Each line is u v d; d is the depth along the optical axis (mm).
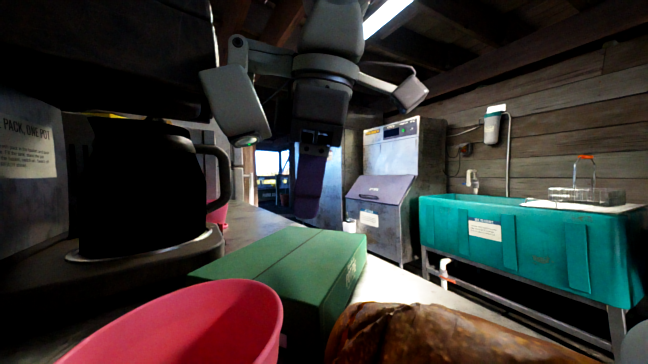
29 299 230
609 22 1774
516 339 91
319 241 295
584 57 1861
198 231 347
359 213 2523
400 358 101
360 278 276
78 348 98
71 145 500
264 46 215
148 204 293
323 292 174
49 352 198
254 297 133
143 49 260
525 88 2079
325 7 186
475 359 88
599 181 1802
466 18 1839
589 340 1381
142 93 296
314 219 3389
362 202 2475
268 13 1772
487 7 1987
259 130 202
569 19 1902
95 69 254
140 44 259
